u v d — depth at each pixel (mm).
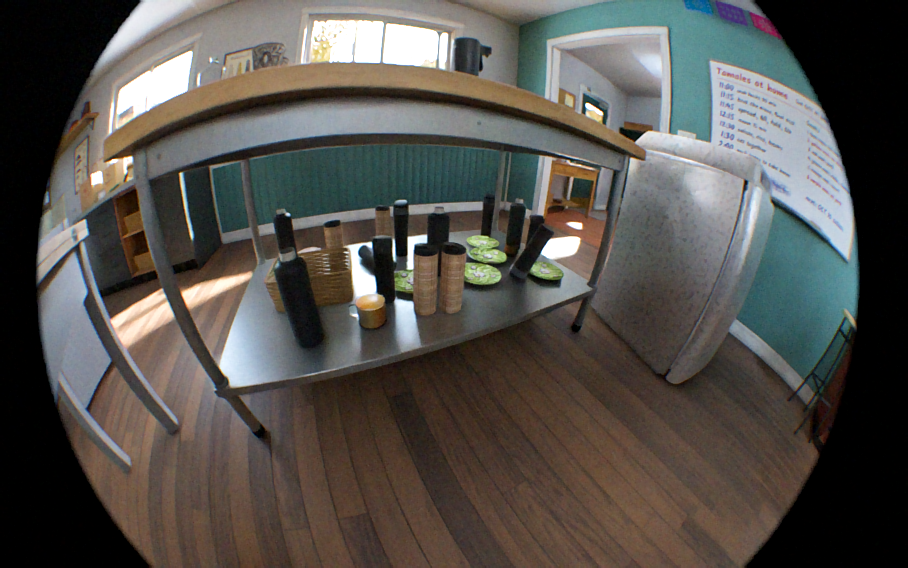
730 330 1007
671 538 222
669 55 869
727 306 519
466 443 632
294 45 1347
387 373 850
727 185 438
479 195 3040
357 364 569
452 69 384
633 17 919
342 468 521
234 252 1703
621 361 912
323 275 703
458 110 416
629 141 601
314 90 262
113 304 744
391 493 481
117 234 745
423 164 2543
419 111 388
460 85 342
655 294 826
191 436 421
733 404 544
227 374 454
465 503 470
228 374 455
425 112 393
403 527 401
